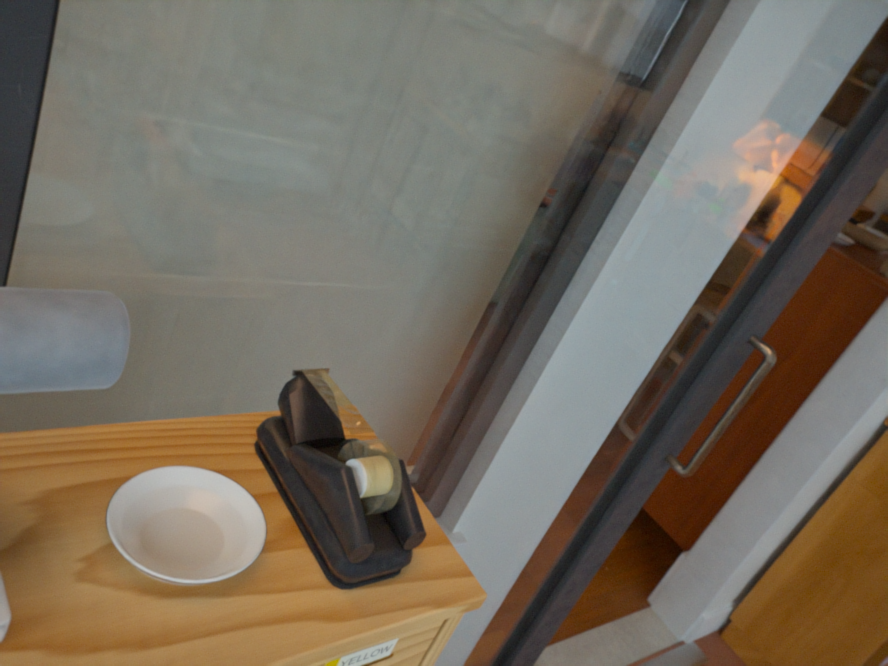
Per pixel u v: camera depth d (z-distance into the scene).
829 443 2.081
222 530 0.498
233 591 0.472
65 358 0.349
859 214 3.445
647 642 2.328
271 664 0.444
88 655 0.408
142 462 0.526
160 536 0.477
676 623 2.400
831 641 2.248
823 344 2.262
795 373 2.317
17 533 0.448
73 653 0.406
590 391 1.175
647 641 2.332
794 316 2.321
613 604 2.406
